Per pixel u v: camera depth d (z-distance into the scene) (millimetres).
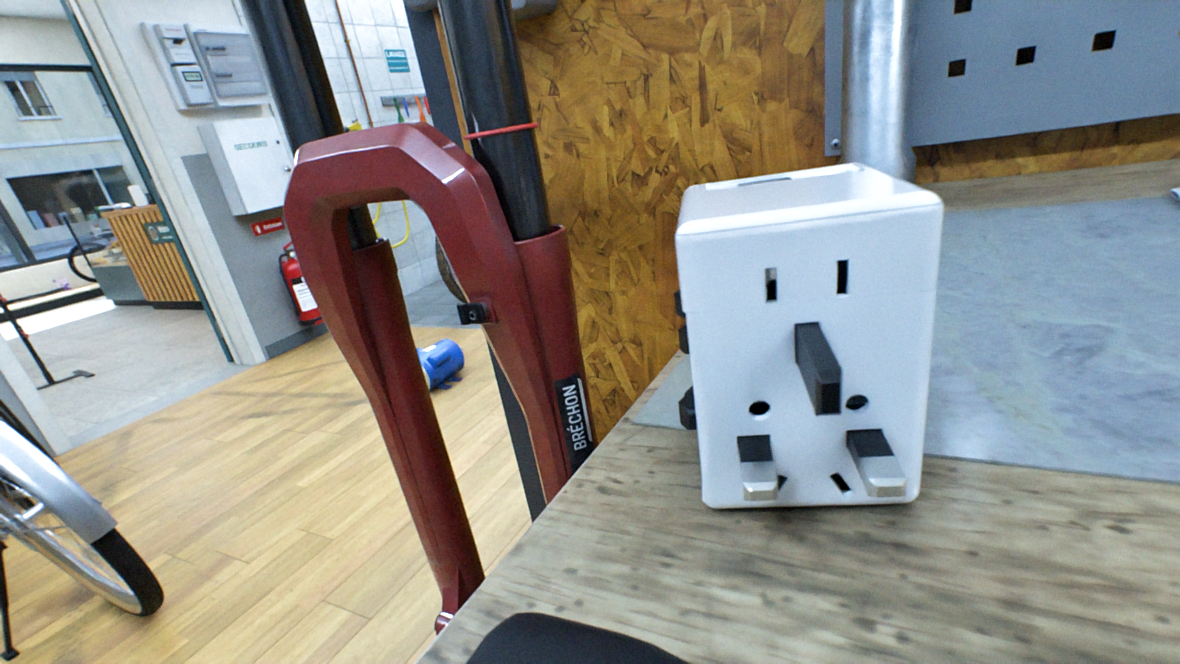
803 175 145
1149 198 304
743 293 109
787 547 120
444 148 301
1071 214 301
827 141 452
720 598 111
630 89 524
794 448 121
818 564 114
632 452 163
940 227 99
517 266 321
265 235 3348
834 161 472
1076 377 159
